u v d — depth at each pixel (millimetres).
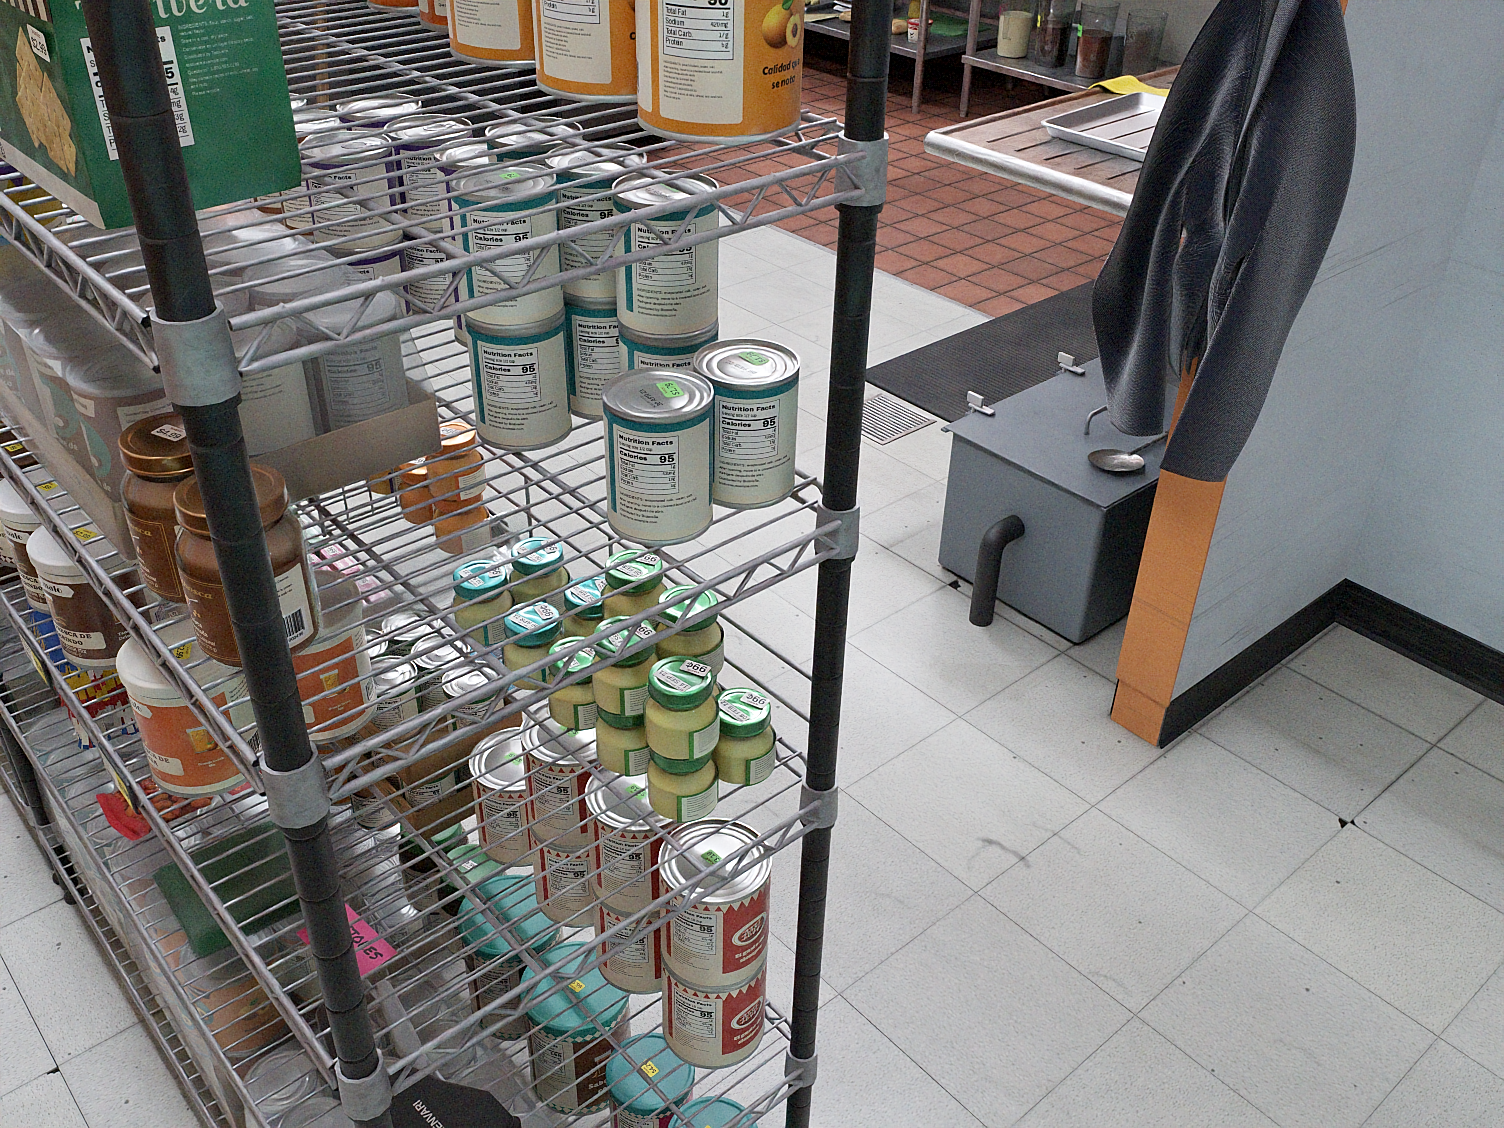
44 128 682
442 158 1114
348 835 2008
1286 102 1737
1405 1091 1869
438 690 1588
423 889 1847
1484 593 2523
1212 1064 1900
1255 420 1991
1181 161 1898
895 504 3133
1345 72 1757
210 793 1109
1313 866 2215
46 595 1212
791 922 2100
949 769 2393
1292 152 1770
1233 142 1809
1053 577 2661
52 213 700
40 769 1655
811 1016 1295
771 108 812
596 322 1031
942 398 3562
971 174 5125
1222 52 1800
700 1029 1286
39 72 655
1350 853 2240
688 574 911
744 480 958
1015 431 2714
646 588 1154
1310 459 2337
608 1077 1528
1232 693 2572
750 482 959
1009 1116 1828
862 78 803
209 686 800
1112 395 2126
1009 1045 1921
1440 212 2238
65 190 696
